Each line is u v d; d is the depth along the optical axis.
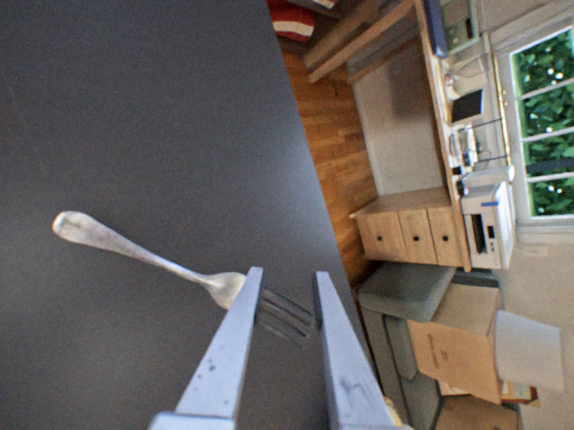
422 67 1.582
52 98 0.195
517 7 1.249
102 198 0.212
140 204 0.231
